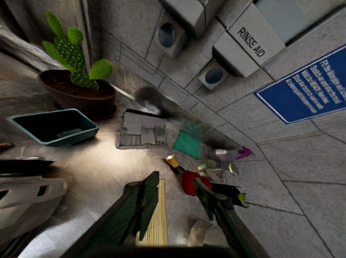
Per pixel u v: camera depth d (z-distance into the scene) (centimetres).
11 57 37.5
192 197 29.6
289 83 24.3
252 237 5.2
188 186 28.5
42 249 12.8
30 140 18.5
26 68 38.1
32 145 18.2
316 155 27.8
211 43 23.1
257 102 30.5
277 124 34.3
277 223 23.7
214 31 21.4
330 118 27.7
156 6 21.2
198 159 42.8
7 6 25.9
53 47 15.2
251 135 42.3
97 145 24.3
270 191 29.0
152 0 20.7
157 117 40.4
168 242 20.0
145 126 35.0
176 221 23.2
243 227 5.9
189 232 23.2
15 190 9.1
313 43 18.6
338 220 18.9
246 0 17.3
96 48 30.7
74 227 15.1
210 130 45.5
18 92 22.3
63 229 14.5
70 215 15.6
